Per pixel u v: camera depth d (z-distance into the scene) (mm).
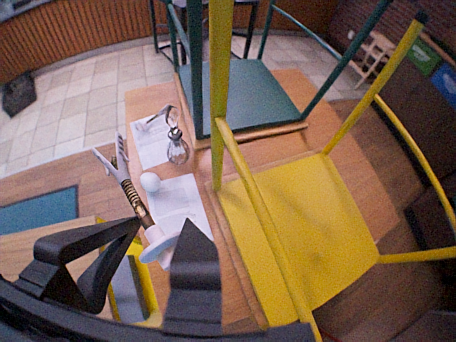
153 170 485
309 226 416
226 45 160
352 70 2367
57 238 72
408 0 1217
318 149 552
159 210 438
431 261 1089
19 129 1345
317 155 516
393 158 1606
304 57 2297
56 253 63
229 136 226
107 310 353
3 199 1017
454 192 834
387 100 1691
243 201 432
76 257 73
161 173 483
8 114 1339
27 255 371
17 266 348
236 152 217
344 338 838
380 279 1033
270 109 583
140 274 851
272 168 482
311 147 572
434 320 693
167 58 1848
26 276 52
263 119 558
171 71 1840
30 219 995
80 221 449
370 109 1942
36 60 1552
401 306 918
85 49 1787
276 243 173
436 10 990
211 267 64
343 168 548
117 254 108
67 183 1173
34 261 61
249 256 375
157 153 510
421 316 855
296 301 148
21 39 1251
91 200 1143
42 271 57
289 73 760
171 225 424
